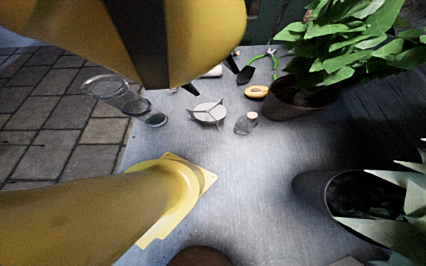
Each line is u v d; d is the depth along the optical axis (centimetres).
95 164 112.8
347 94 30.1
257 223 21.6
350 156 25.6
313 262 19.2
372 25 9.3
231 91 34.4
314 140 27.4
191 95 34.5
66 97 149.8
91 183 7.6
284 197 23.1
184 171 18.9
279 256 19.7
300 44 12.4
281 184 24.0
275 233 20.9
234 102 32.8
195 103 33.3
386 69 12.0
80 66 173.3
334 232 20.6
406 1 27.4
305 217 21.6
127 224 7.1
